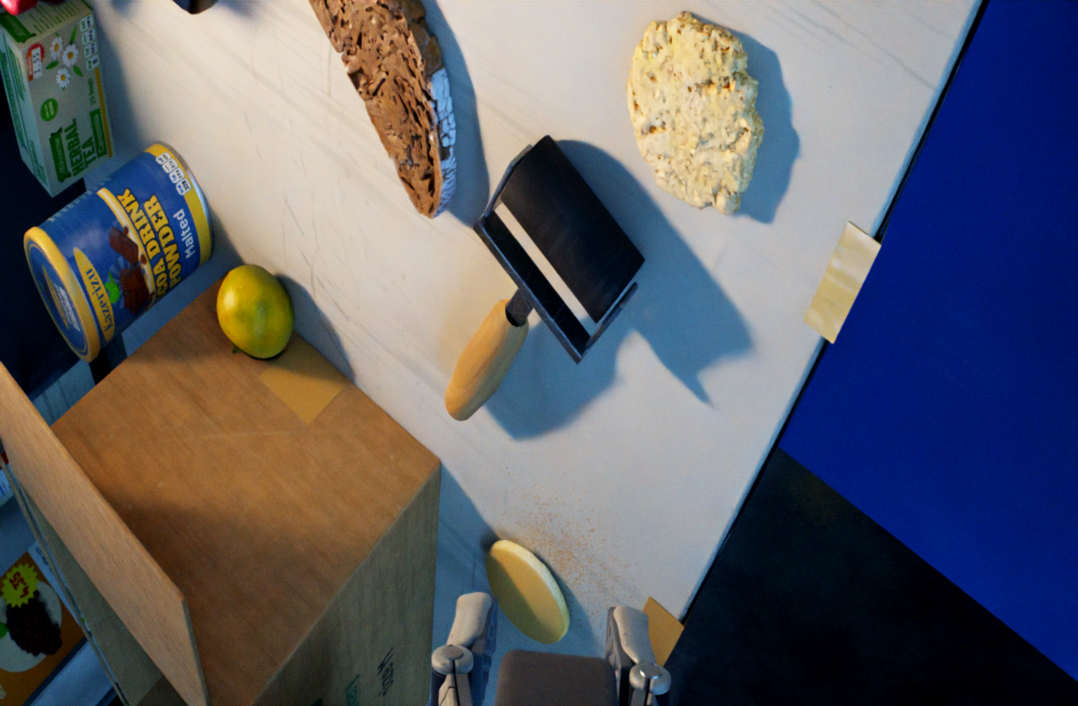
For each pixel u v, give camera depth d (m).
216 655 0.476
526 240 0.428
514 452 0.527
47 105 0.615
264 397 0.597
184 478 0.544
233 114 0.550
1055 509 0.458
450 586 0.681
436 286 0.496
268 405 0.593
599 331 0.383
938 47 0.257
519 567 0.570
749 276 0.351
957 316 0.446
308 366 0.620
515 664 0.139
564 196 0.362
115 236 0.579
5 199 1.856
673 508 0.455
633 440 0.450
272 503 0.546
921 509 0.524
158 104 0.615
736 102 0.305
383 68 0.415
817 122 0.298
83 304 0.557
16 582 3.656
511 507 0.561
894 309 0.471
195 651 0.392
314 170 0.520
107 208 0.582
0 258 1.847
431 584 0.686
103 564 0.442
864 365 0.503
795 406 0.371
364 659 0.610
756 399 0.381
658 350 0.406
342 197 0.514
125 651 0.731
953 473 0.495
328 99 0.476
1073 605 0.478
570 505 0.515
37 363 1.962
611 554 0.514
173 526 0.521
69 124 0.645
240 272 0.579
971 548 0.511
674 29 0.308
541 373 0.472
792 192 0.319
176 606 0.373
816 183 0.310
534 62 0.369
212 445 0.564
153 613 0.410
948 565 0.530
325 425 0.591
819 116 0.297
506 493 0.557
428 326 0.521
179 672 0.431
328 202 0.527
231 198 0.608
